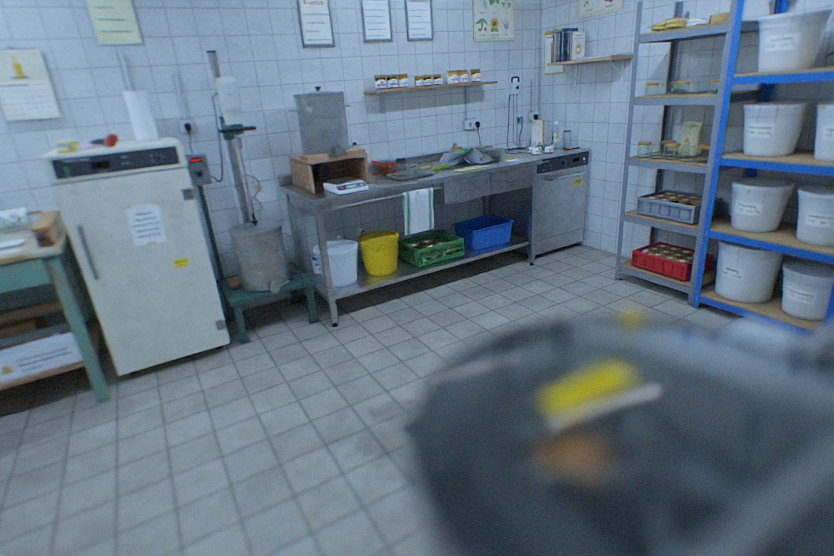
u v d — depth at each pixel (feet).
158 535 5.654
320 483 6.224
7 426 7.881
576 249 13.827
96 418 7.906
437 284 12.158
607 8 11.603
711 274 10.515
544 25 13.374
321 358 9.171
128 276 8.324
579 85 12.860
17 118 8.417
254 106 10.361
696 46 10.093
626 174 10.663
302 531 5.558
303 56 10.577
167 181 8.219
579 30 12.444
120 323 8.468
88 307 9.620
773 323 8.729
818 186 8.388
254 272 9.743
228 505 5.997
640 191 12.061
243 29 9.850
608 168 12.711
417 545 5.278
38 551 5.569
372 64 11.402
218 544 5.478
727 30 8.265
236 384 8.546
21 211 8.521
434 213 13.473
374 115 11.782
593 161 13.071
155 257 8.455
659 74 10.917
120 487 6.419
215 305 9.214
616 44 11.647
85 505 6.170
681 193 10.804
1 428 7.842
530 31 13.388
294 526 5.631
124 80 9.093
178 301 8.854
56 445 7.335
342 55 10.994
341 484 6.182
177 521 5.824
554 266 12.718
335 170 11.068
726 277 9.424
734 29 8.113
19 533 5.831
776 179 9.065
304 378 8.565
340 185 9.640
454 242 11.758
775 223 8.821
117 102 9.134
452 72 11.952
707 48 9.919
